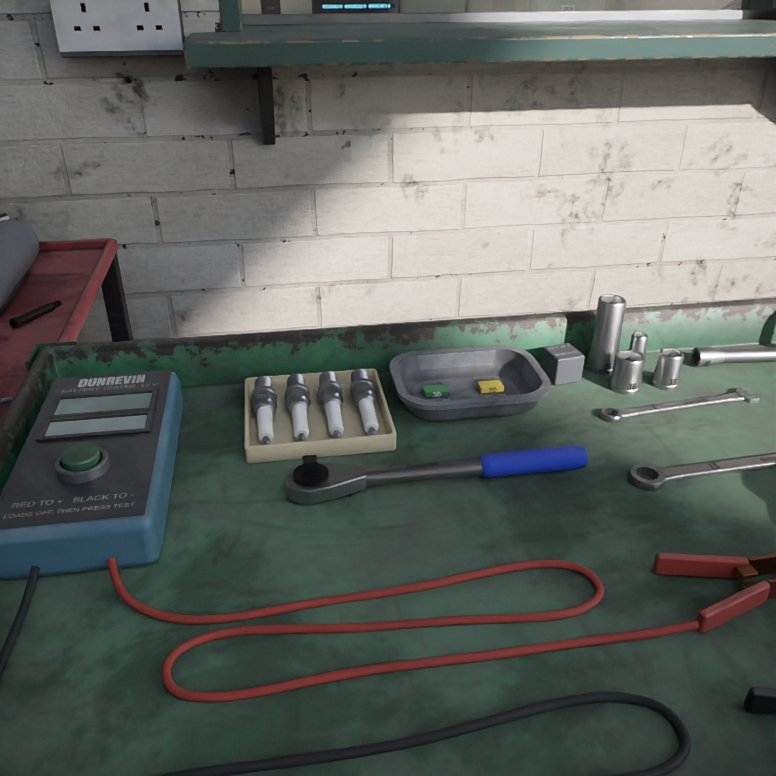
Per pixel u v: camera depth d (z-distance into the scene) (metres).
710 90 1.093
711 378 0.614
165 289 1.114
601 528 0.452
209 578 0.415
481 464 0.487
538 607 0.396
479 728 0.331
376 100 1.027
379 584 0.411
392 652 0.371
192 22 0.946
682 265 1.232
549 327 0.627
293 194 1.074
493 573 0.415
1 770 0.317
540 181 1.122
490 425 0.552
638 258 1.213
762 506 0.470
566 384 0.606
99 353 0.575
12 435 0.473
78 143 0.995
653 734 0.331
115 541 0.406
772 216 1.213
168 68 0.968
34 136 0.983
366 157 1.064
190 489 0.485
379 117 1.039
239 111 1.007
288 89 1.003
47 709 0.342
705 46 0.933
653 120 1.102
